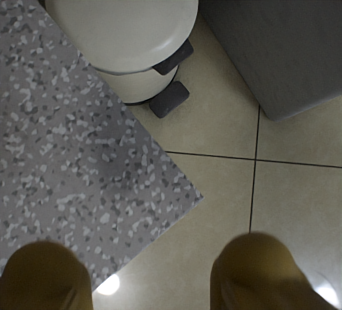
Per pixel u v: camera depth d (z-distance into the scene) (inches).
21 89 8.22
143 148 8.33
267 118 44.72
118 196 8.27
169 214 8.32
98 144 8.28
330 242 44.67
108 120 8.31
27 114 8.21
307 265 44.42
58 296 3.94
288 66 33.54
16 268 4.01
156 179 8.33
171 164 8.36
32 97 8.23
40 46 8.28
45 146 8.21
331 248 44.65
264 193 44.41
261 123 44.66
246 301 3.79
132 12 28.77
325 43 27.21
